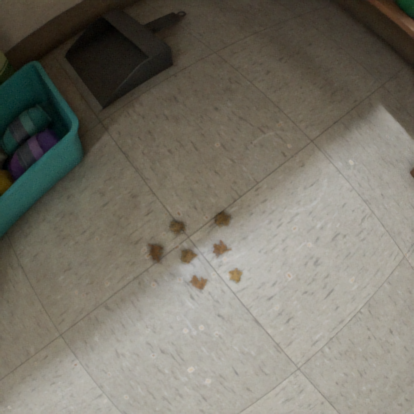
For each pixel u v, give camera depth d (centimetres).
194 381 44.3
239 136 55.9
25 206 49.7
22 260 49.4
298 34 64.5
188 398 43.4
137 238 50.8
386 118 58.0
